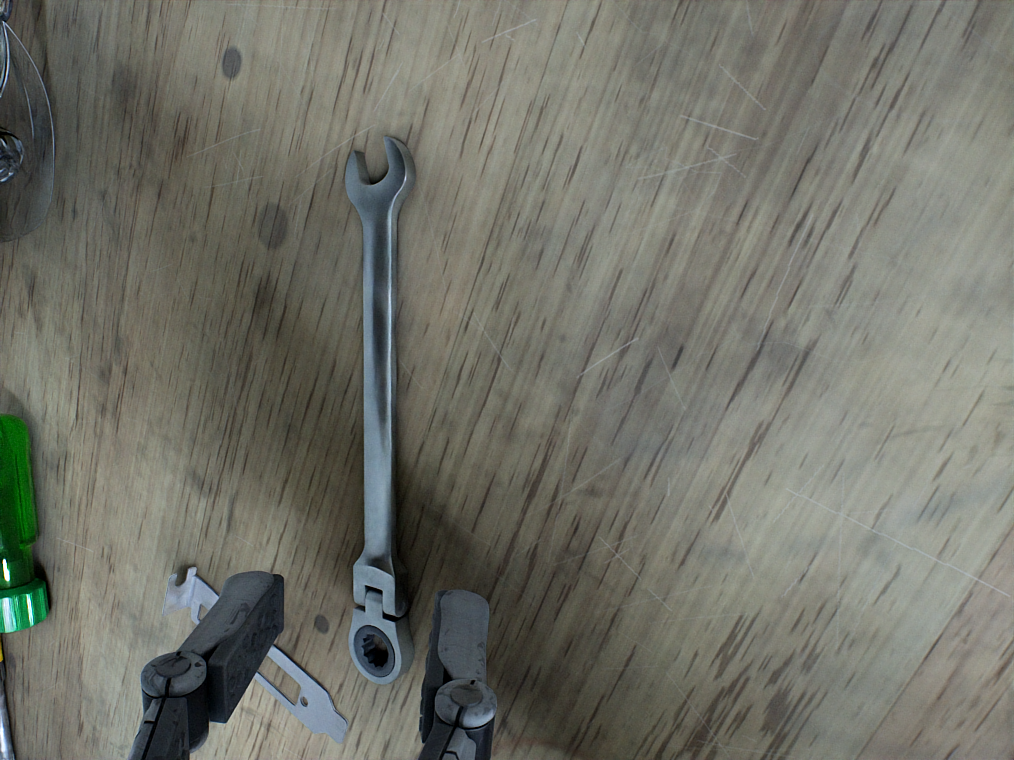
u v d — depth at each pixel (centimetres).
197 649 14.2
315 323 20.7
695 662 16.0
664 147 14.9
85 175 25.8
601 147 15.6
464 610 16.4
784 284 14.0
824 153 13.3
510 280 17.2
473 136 17.2
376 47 18.3
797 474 14.3
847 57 12.9
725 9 13.9
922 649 13.5
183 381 24.3
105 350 26.5
